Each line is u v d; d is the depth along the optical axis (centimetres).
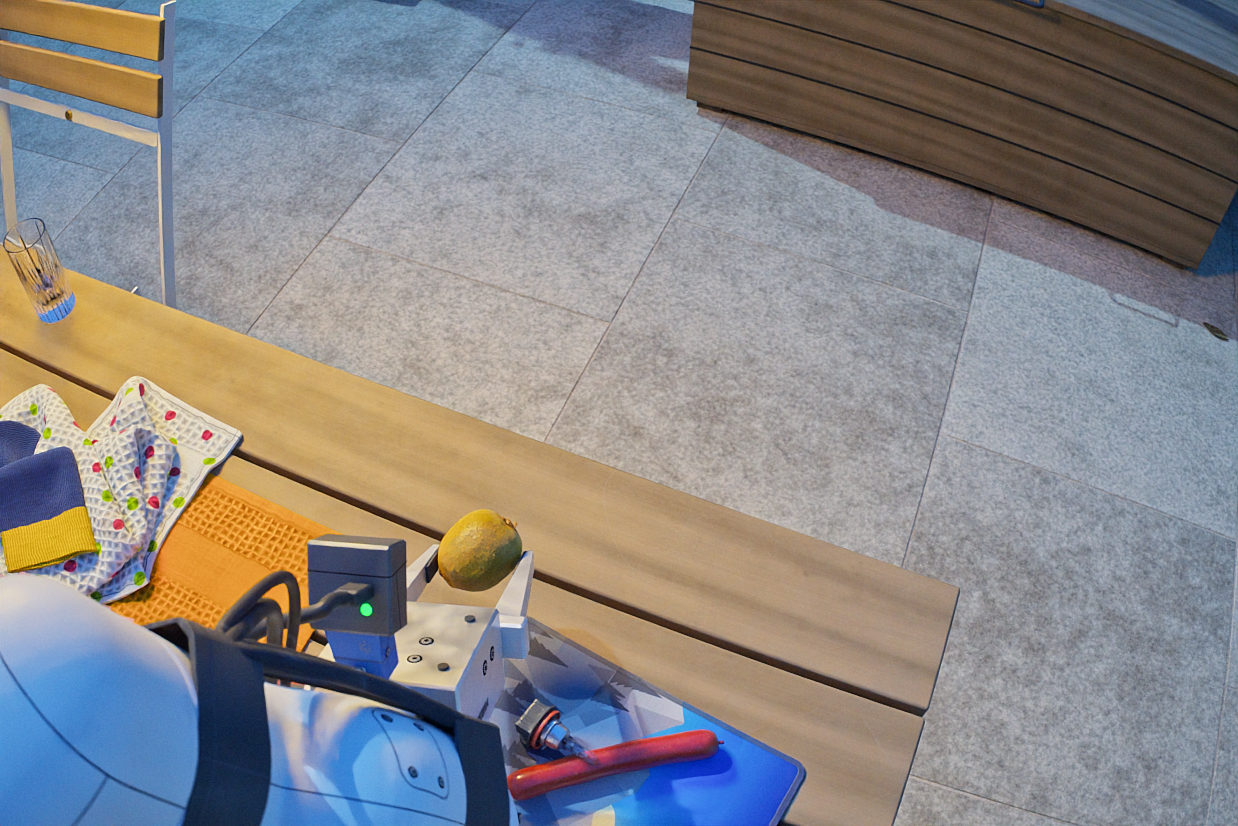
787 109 218.3
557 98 230.1
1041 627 155.5
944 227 209.2
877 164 220.4
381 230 203.0
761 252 202.1
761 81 215.3
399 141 219.9
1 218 206.3
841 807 66.3
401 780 32.1
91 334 89.0
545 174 214.0
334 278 194.9
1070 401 182.9
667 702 70.6
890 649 73.4
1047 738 144.2
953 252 204.8
